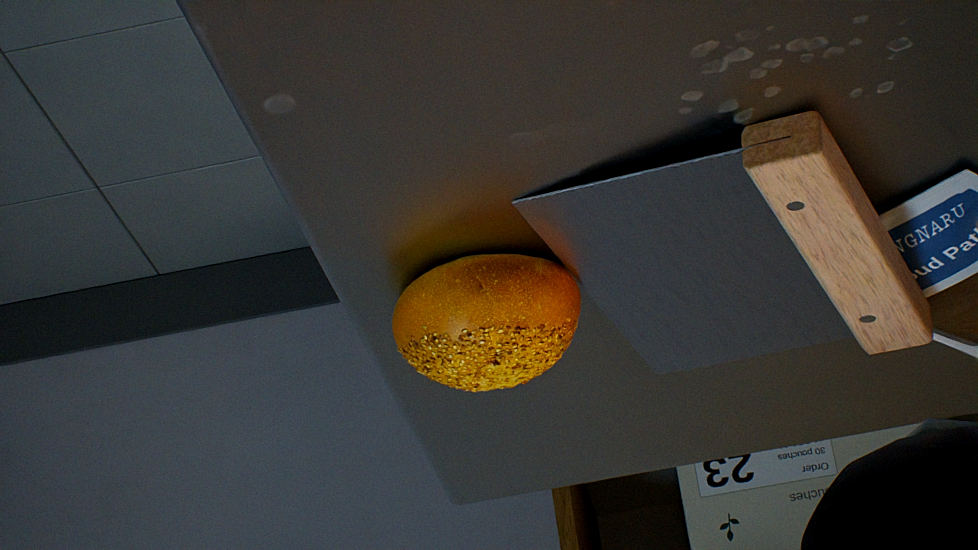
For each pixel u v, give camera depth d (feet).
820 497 7.239
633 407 3.272
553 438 3.342
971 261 2.837
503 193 2.624
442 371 2.791
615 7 2.293
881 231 2.710
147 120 7.851
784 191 2.565
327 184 2.550
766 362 3.185
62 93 7.621
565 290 2.762
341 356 8.660
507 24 2.295
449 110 2.436
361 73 2.344
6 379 8.854
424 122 2.453
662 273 2.788
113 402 8.735
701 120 2.528
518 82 2.402
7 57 7.386
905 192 2.757
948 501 0.278
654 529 8.162
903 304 2.798
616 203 2.642
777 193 2.568
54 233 8.503
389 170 2.539
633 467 3.495
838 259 2.700
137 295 8.892
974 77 2.520
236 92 2.347
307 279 8.800
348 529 8.354
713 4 2.312
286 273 8.826
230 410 8.639
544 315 2.743
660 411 3.300
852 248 2.677
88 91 7.631
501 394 3.165
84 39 7.342
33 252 8.618
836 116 2.561
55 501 8.597
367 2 2.226
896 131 2.612
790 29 2.376
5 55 7.375
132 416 8.696
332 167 2.516
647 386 3.208
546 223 2.683
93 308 8.900
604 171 2.608
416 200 2.612
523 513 8.270
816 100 2.521
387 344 2.963
